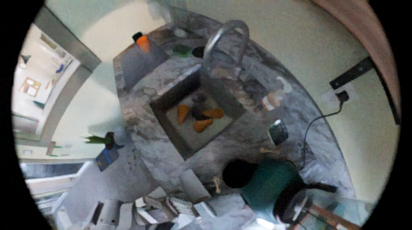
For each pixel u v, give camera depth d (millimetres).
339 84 125
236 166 317
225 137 359
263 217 151
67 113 417
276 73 314
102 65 518
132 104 413
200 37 541
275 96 298
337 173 175
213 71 449
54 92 257
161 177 315
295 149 324
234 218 249
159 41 555
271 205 141
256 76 422
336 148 176
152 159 337
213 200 284
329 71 142
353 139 114
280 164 221
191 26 530
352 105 105
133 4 350
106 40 412
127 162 1136
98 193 880
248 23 275
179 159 338
